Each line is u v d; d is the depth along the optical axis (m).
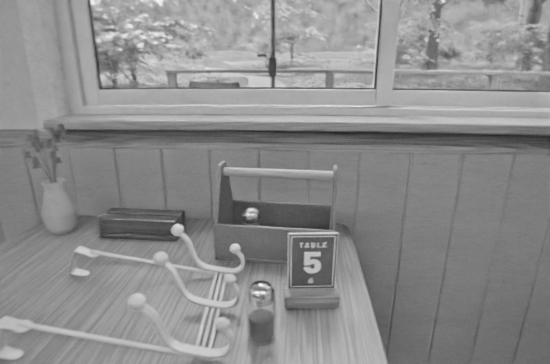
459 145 0.818
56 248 0.726
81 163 0.894
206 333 0.482
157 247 0.731
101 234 0.767
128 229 0.757
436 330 0.977
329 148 0.840
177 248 0.728
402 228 0.895
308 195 0.883
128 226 0.755
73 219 0.787
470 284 0.927
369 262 0.926
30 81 0.843
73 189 0.918
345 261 0.679
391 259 0.919
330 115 0.859
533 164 0.822
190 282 0.615
